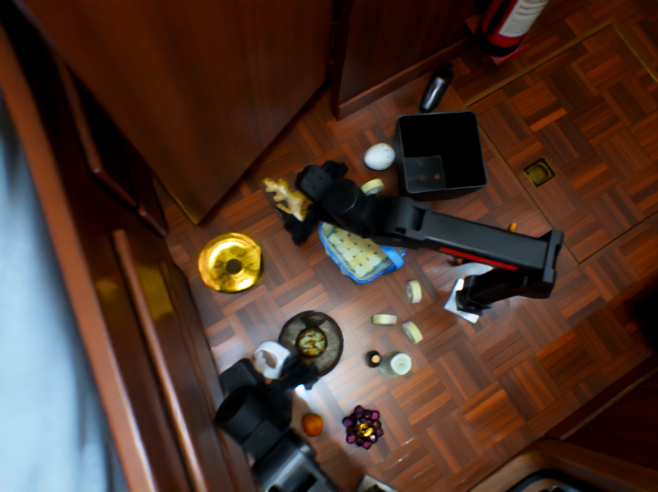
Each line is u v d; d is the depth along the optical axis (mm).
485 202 1204
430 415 1089
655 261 1213
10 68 568
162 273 897
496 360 1128
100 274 590
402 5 920
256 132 919
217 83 681
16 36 635
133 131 589
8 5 665
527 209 1210
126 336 600
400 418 1082
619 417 998
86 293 526
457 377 1112
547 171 1240
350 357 1098
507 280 804
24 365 466
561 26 1324
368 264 1141
